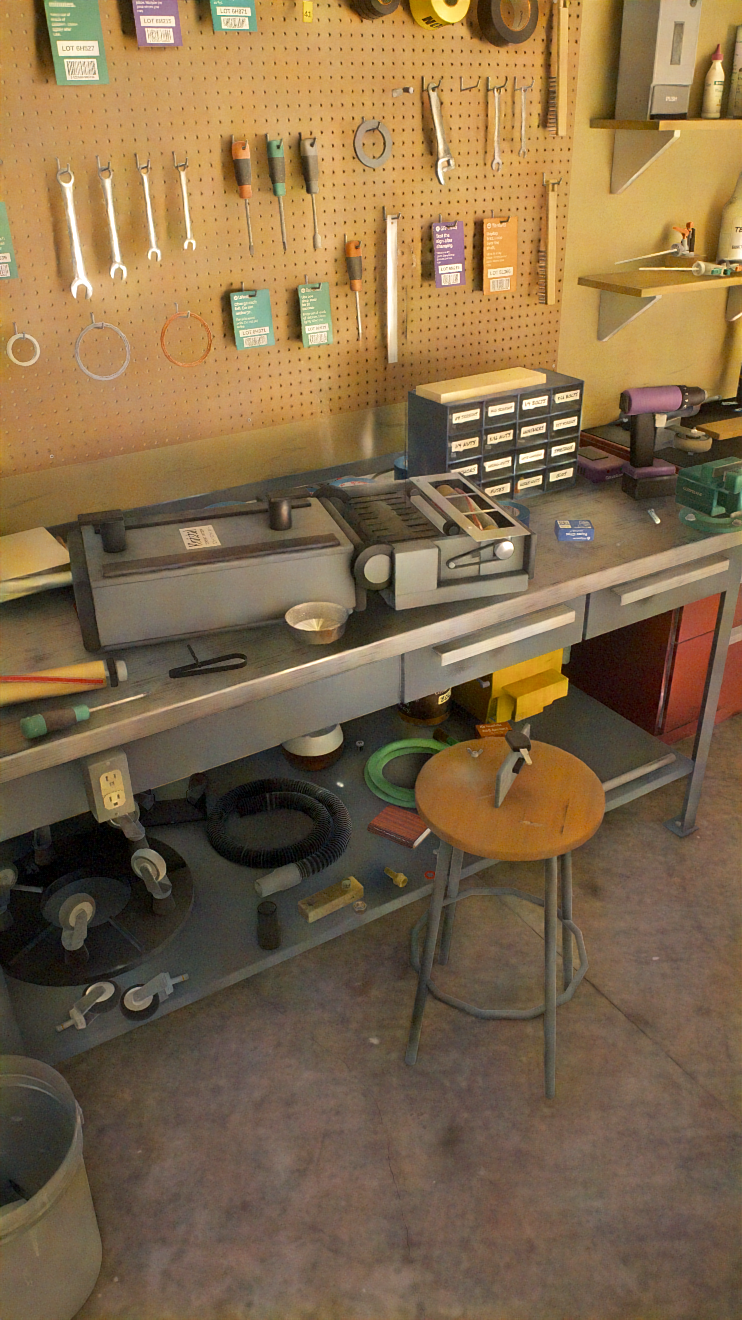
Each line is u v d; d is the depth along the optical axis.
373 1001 2.148
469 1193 1.762
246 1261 1.660
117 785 1.530
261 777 2.528
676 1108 1.904
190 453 2.209
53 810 1.545
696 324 2.887
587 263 2.579
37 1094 1.620
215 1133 1.873
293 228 2.090
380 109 2.080
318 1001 2.150
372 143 2.129
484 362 2.505
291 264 2.122
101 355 1.988
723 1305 1.581
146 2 1.724
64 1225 1.483
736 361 3.047
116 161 1.849
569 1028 2.076
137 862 2.037
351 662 1.706
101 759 1.505
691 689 2.821
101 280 1.927
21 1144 1.690
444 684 1.883
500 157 2.282
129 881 2.156
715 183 2.699
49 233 1.840
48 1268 1.481
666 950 2.262
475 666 1.908
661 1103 1.914
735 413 2.907
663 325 2.818
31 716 1.467
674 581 2.075
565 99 2.247
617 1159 1.813
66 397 1.989
